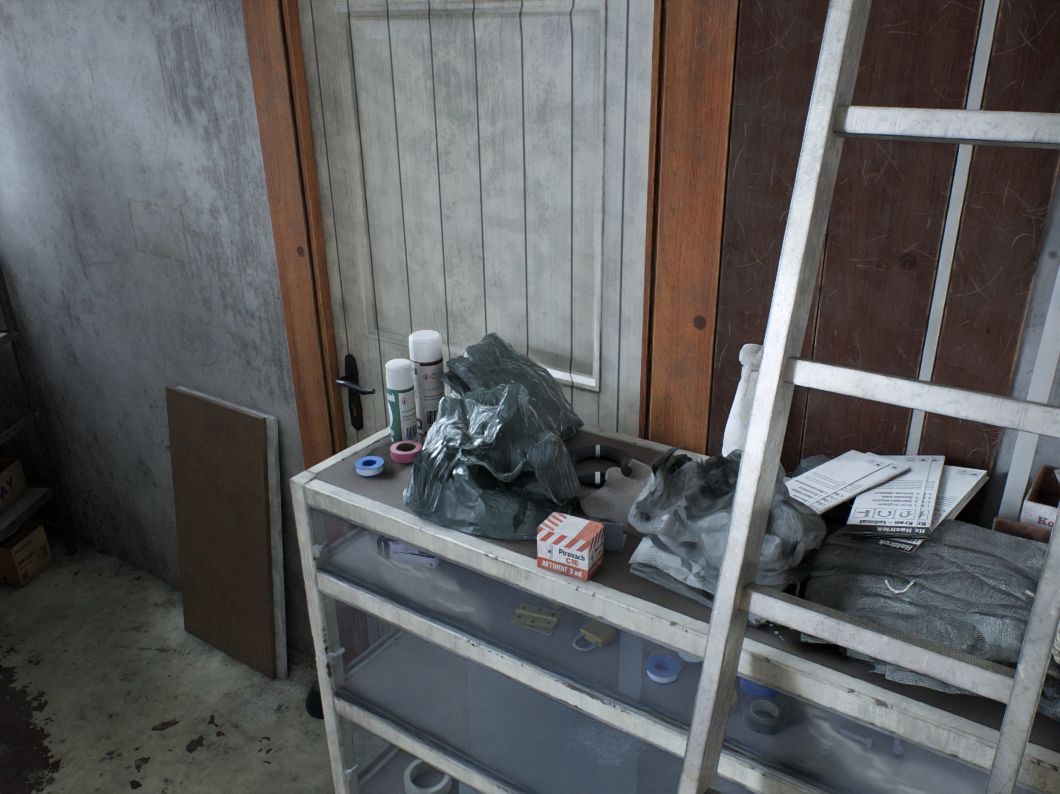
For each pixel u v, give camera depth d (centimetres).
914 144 127.9
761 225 145.1
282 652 264.5
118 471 307.5
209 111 214.8
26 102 259.5
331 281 214.5
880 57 126.5
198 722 252.3
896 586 110.5
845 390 97.0
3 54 257.6
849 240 137.9
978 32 119.4
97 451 311.3
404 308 203.9
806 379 99.2
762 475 101.7
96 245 264.9
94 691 264.8
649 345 166.5
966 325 132.5
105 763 238.9
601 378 178.6
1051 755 97.8
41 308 298.2
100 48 230.6
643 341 166.0
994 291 128.7
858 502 129.7
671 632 120.8
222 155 217.7
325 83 193.3
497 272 184.7
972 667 91.8
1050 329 122.5
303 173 202.3
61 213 269.9
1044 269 125.1
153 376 272.3
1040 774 97.4
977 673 91.5
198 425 259.3
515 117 169.1
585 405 183.3
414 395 168.4
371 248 204.2
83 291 278.5
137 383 279.3
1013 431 135.0
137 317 265.8
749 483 101.5
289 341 225.9
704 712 106.4
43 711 257.4
